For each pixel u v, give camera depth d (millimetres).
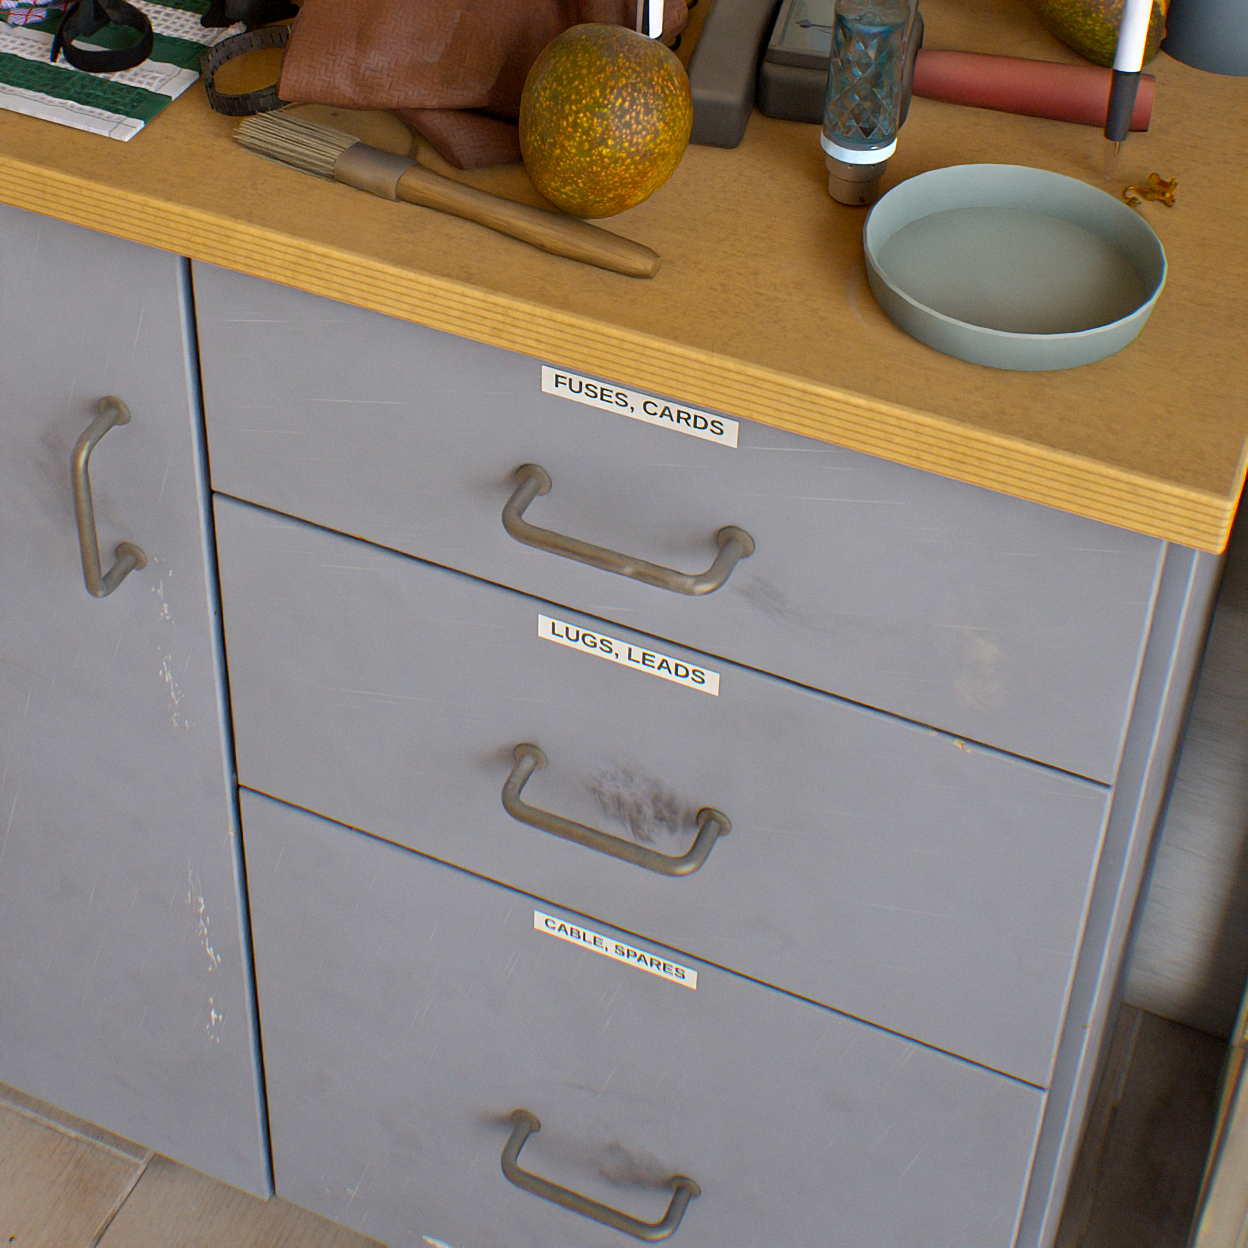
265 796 1227
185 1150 1454
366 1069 1318
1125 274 950
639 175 931
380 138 1038
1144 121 1033
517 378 988
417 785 1163
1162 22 1075
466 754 1134
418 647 1107
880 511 940
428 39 1008
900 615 964
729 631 1012
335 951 1270
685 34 1120
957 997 1072
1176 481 847
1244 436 869
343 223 981
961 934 1049
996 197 988
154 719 1229
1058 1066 1094
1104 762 958
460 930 1211
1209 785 1517
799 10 1079
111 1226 1510
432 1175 1346
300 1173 1410
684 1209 1231
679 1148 1227
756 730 1037
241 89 1072
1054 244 968
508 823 1147
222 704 1199
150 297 1059
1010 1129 1104
